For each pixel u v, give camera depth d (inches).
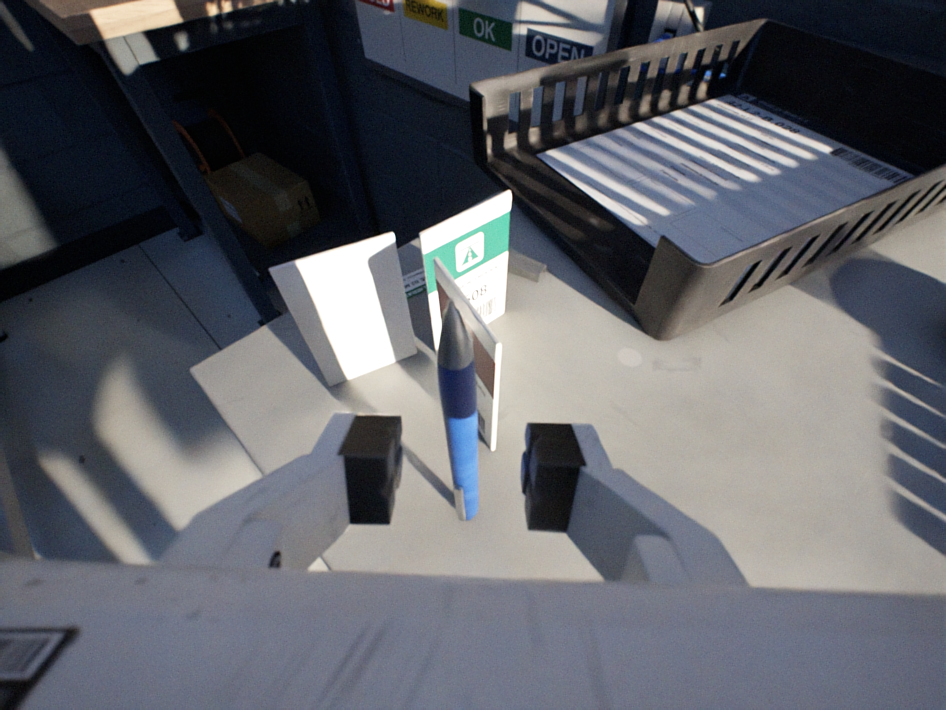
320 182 70.58
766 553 7.30
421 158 46.20
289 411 9.10
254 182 55.49
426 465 8.33
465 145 40.02
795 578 7.06
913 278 11.42
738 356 9.88
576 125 16.18
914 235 12.54
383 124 47.71
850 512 7.70
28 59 51.56
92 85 53.48
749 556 7.27
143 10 32.01
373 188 58.06
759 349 10.00
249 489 2.68
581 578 7.09
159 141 38.27
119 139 59.24
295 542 2.87
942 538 7.42
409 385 9.48
